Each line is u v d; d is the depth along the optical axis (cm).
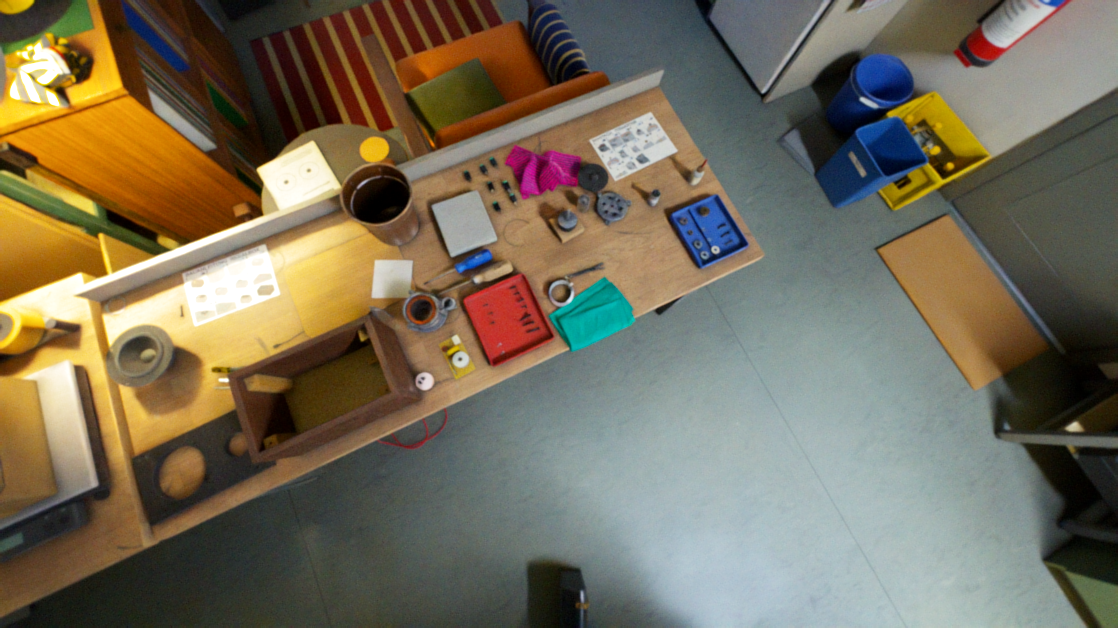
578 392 180.2
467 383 100.9
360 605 157.8
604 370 183.0
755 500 172.0
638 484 171.9
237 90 195.8
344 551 162.0
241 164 170.1
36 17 112.7
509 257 109.3
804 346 188.9
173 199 147.9
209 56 177.7
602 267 109.1
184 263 103.4
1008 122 176.9
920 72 198.2
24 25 112.0
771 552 167.4
